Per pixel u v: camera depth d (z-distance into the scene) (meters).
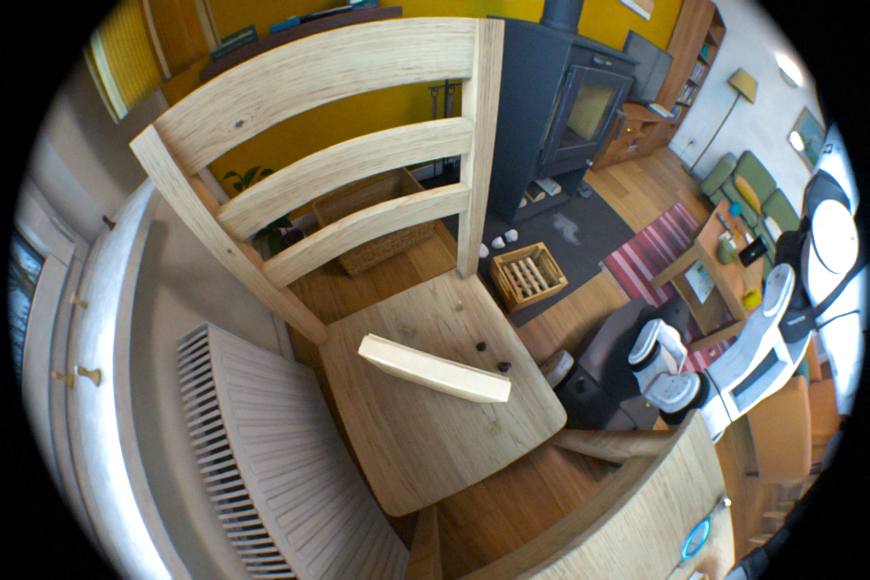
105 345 0.097
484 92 0.242
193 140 0.138
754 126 0.759
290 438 0.424
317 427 0.570
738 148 1.110
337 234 0.337
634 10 0.602
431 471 0.400
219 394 0.291
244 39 0.323
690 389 0.321
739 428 0.652
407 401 0.462
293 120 0.746
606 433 0.421
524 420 0.444
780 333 0.174
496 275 1.040
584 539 0.162
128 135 0.204
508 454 0.414
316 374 0.902
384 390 0.470
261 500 0.234
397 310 0.546
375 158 0.278
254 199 0.225
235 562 0.149
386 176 1.144
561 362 0.743
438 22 0.160
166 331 0.313
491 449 0.419
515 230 1.227
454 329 0.529
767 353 0.193
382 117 0.945
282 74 0.150
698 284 0.947
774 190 0.803
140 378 0.203
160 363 0.266
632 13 0.637
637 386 0.717
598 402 0.684
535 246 1.047
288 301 0.364
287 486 0.315
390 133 0.260
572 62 0.496
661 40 0.842
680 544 0.114
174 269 0.393
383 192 1.211
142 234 0.175
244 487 0.239
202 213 0.188
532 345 0.969
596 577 0.126
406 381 0.479
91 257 0.150
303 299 1.046
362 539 0.386
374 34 0.156
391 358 0.304
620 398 0.703
